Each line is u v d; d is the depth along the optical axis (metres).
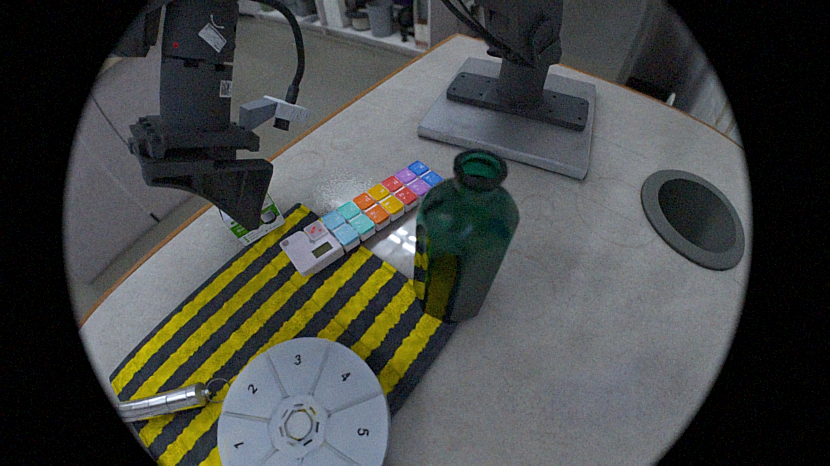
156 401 0.210
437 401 0.230
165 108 0.211
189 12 0.182
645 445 0.195
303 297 0.282
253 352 0.253
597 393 0.224
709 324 0.243
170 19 0.183
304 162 0.397
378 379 0.237
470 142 0.385
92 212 1.161
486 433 0.214
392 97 0.475
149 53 1.070
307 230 0.306
